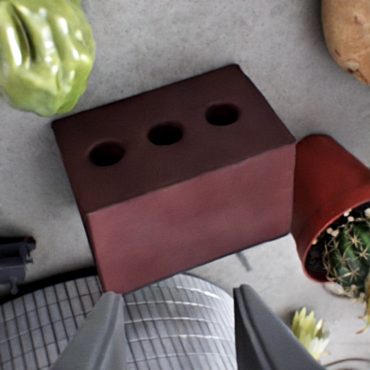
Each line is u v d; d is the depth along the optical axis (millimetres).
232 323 310
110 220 201
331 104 278
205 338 283
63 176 251
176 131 225
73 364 75
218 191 210
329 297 404
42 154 240
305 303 398
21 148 234
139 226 208
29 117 226
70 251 284
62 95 182
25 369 254
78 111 232
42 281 292
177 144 213
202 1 218
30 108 181
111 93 231
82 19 184
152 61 228
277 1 229
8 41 166
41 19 169
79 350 78
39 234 270
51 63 172
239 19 229
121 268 220
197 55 233
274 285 369
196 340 278
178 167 205
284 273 364
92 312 90
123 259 217
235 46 237
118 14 210
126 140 217
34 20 168
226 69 238
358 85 275
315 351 385
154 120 223
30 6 168
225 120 232
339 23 222
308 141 282
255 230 234
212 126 217
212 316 299
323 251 268
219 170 203
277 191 221
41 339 262
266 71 251
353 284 250
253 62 245
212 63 238
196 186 204
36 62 172
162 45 225
